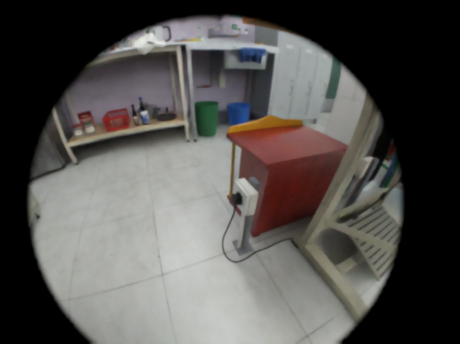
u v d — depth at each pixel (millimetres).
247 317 524
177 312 538
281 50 1421
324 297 555
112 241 762
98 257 694
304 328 485
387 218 688
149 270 655
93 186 1113
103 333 469
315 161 567
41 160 1162
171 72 1562
